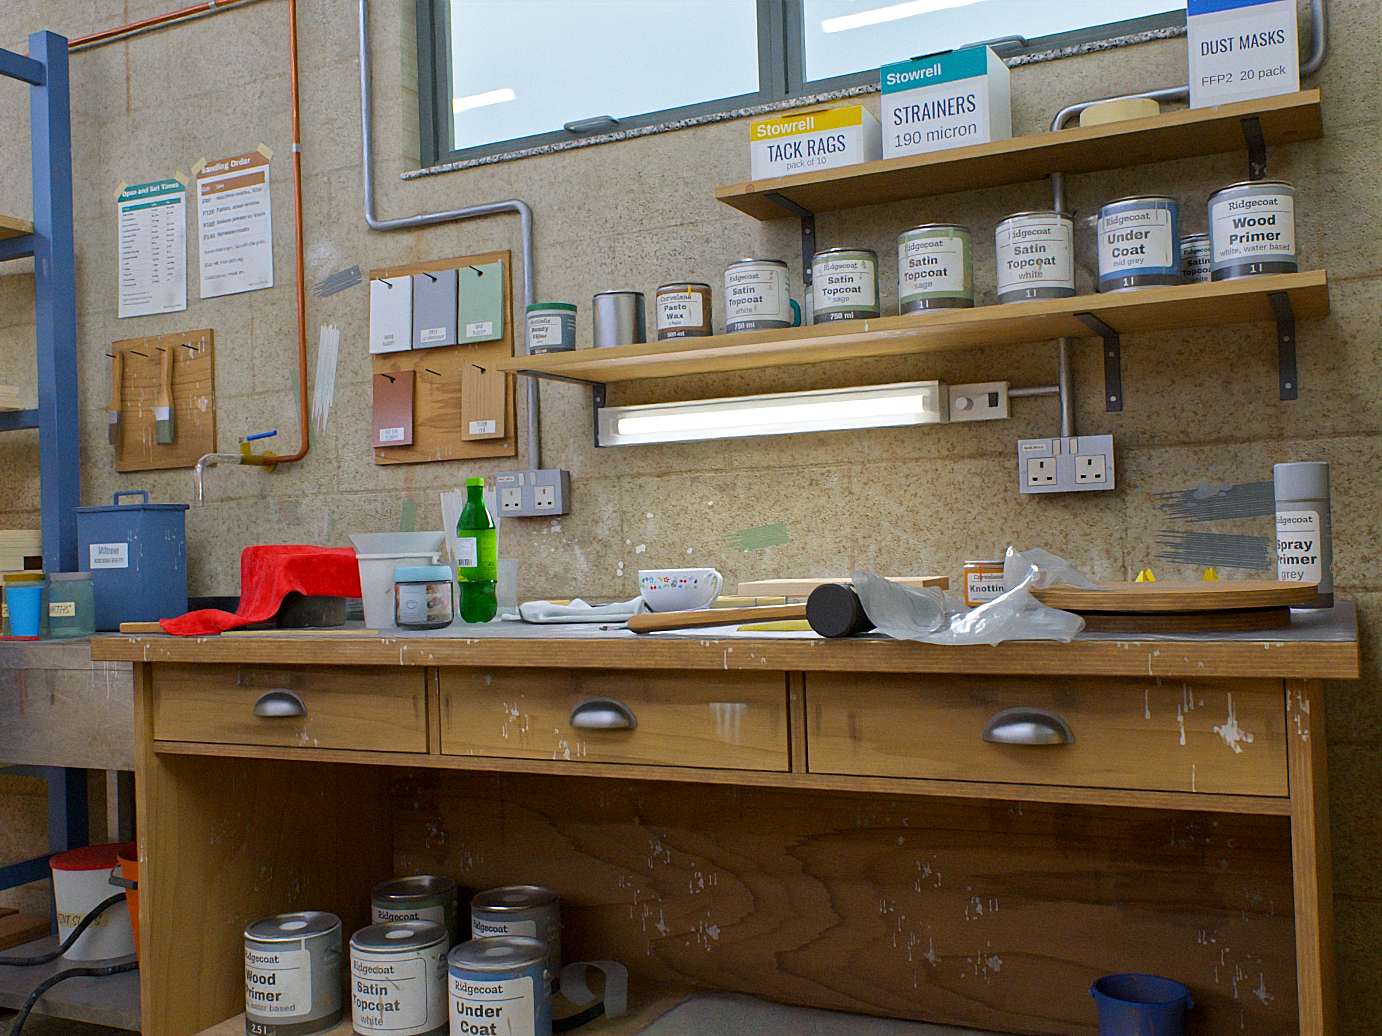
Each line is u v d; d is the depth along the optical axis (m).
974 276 2.207
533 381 2.564
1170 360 2.072
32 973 2.619
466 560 2.116
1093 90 2.123
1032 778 1.527
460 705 1.879
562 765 1.808
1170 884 2.017
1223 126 1.901
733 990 2.289
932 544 2.238
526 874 2.526
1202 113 1.873
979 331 2.022
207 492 2.966
